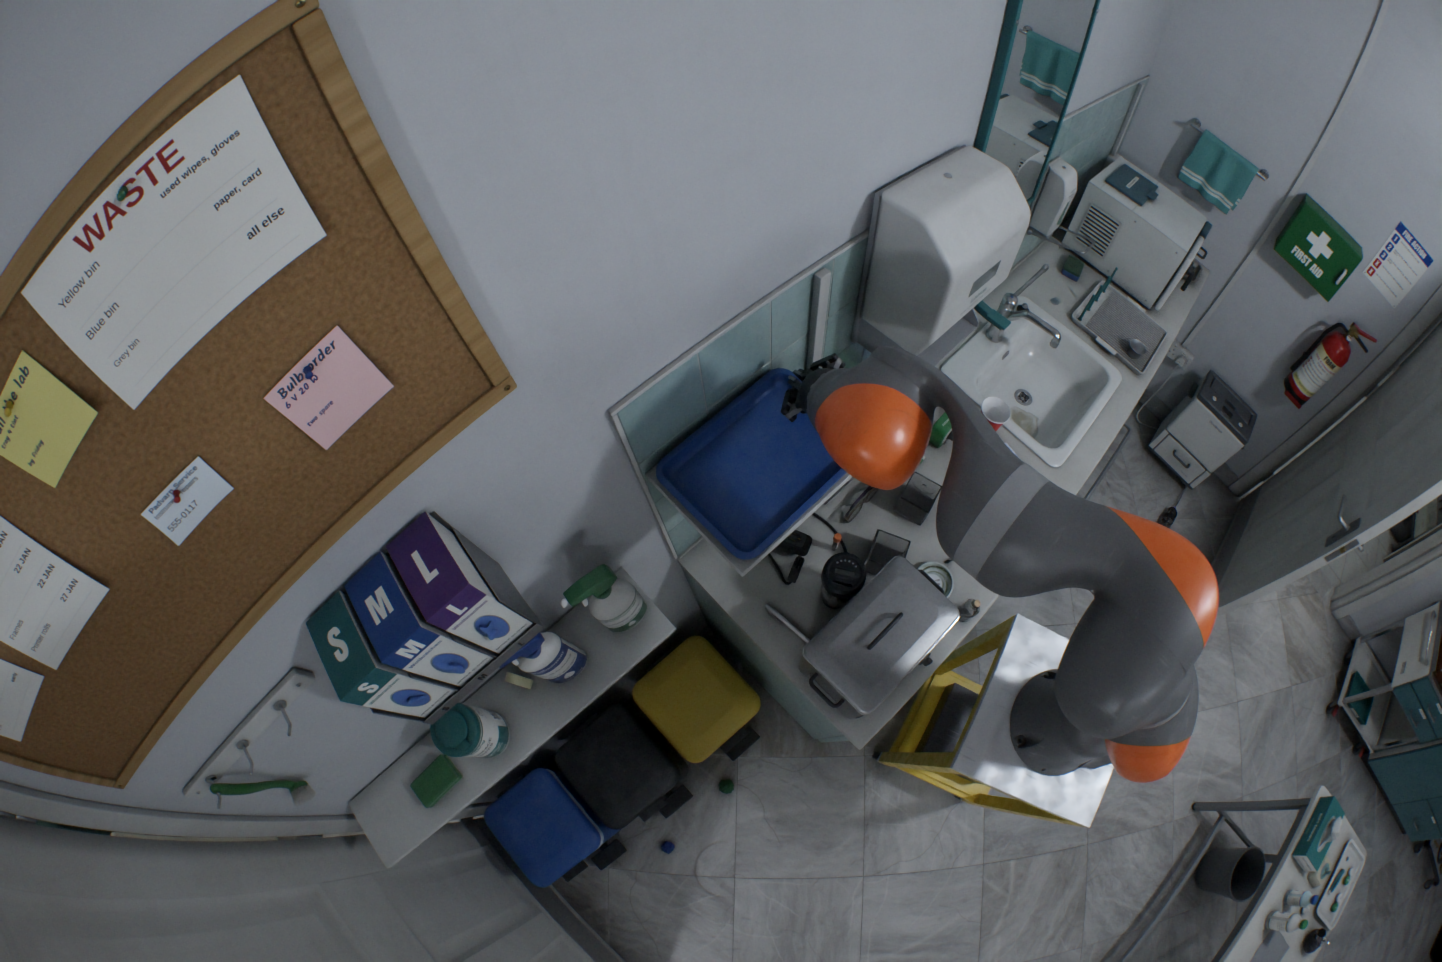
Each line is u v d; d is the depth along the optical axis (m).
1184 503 2.225
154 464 0.295
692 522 0.893
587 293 0.586
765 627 1.235
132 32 0.100
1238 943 0.825
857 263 0.943
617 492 0.933
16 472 0.168
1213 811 1.614
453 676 0.674
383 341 0.425
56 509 0.217
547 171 0.439
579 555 0.985
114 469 0.260
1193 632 0.421
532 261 0.502
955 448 0.595
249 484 0.392
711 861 1.748
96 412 0.222
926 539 1.303
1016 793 1.014
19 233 0.105
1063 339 1.564
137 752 0.381
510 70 0.340
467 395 0.545
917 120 0.755
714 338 0.804
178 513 0.335
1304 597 1.954
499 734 0.948
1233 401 1.850
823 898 1.671
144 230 0.195
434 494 0.617
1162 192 1.460
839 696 1.014
